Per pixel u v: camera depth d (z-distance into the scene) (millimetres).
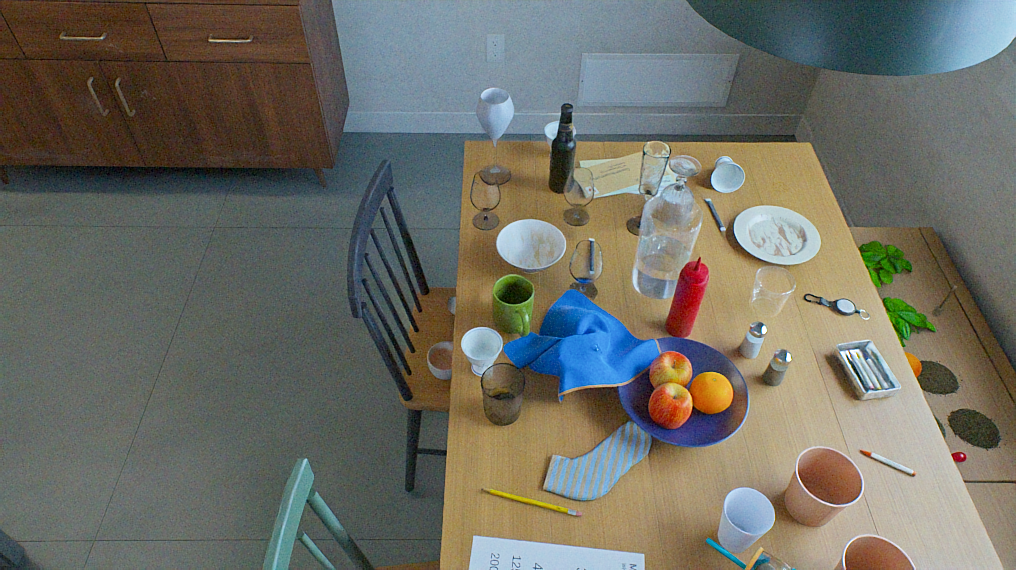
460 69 2943
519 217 1721
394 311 1701
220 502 2040
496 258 1632
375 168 3002
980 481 1619
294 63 2434
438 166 3014
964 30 652
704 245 1665
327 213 2820
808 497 1165
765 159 1872
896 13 642
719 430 1312
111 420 2210
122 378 2310
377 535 1980
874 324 1517
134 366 2340
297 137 2654
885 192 2447
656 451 1318
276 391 2282
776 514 1242
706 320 1519
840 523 1233
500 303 1425
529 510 1241
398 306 2514
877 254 2002
